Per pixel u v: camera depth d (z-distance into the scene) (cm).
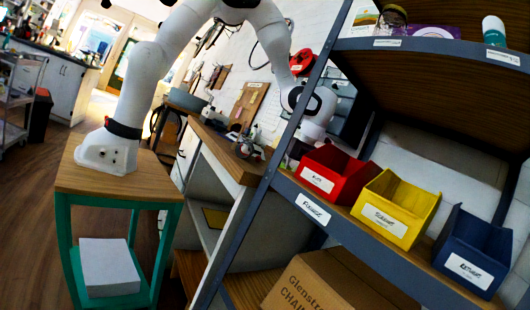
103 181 37.5
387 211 26.5
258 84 155.3
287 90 65.4
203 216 79.9
